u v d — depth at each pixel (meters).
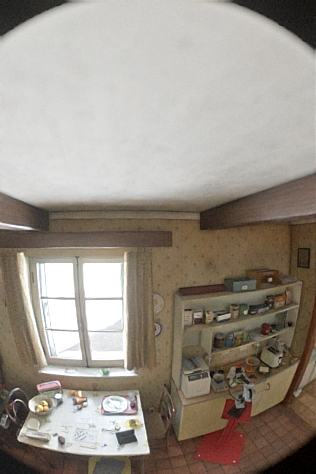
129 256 1.464
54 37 0.117
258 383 1.384
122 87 0.249
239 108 0.286
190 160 0.574
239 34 0.115
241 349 1.822
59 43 0.131
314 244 1.549
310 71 0.126
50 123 0.327
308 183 0.550
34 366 1.388
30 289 1.571
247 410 1.075
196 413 1.271
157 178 0.766
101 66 0.194
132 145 0.475
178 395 1.387
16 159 0.464
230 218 1.181
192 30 0.126
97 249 1.568
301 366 1.438
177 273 1.682
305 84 0.161
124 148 0.491
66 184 0.788
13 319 1.353
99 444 0.835
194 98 0.277
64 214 1.497
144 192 1.000
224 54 0.161
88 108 0.299
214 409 1.302
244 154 0.491
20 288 1.324
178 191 0.977
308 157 0.417
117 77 0.223
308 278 1.617
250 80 0.202
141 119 0.353
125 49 0.165
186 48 0.161
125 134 0.415
